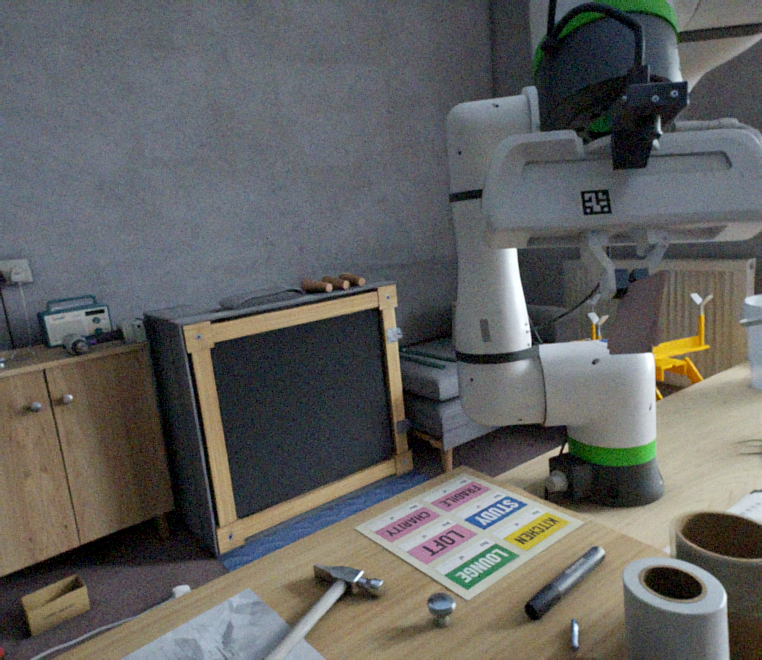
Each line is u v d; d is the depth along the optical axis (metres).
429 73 3.283
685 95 0.383
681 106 0.384
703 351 2.790
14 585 2.121
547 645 0.585
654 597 0.489
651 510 0.950
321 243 3.000
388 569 0.722
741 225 0.432
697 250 2.813
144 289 2.531
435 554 0.740
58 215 2.327
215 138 2.638
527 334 0.964
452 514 0.828
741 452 1.117
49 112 2.282
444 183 3.430
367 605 0.663
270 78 2.758
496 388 0.952
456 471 0.956
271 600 0.690
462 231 0.944
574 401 0.942
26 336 2.309
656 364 2.205
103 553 2.242
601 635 0.592
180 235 2.593
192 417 2.017
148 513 2.191
